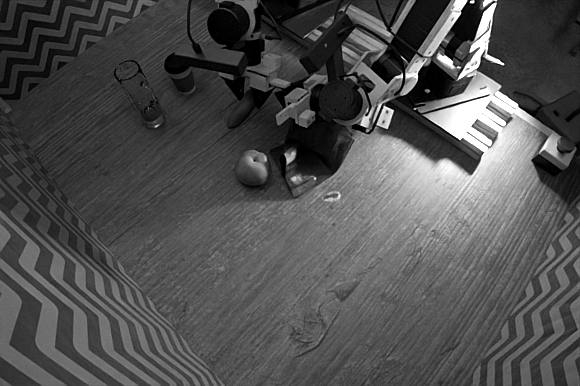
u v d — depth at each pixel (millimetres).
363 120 605
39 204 536
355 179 795
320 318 669
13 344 209
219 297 692
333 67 586
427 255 714
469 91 824
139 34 1027
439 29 514
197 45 554
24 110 920
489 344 634
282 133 855
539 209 747
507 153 812
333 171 796
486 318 655
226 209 773
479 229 734
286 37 996
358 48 947
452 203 762
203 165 823
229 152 836
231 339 658
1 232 327
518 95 1908
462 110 813
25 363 204
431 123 835
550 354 446
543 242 715
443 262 707
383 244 728
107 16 993
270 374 629
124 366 335
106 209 782
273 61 672
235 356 644
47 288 325
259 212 767
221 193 790
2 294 244
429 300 676
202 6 1070
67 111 910
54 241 460
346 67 919
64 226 570
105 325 381
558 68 1997
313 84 677
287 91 709
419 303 674
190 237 748
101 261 604
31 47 876
